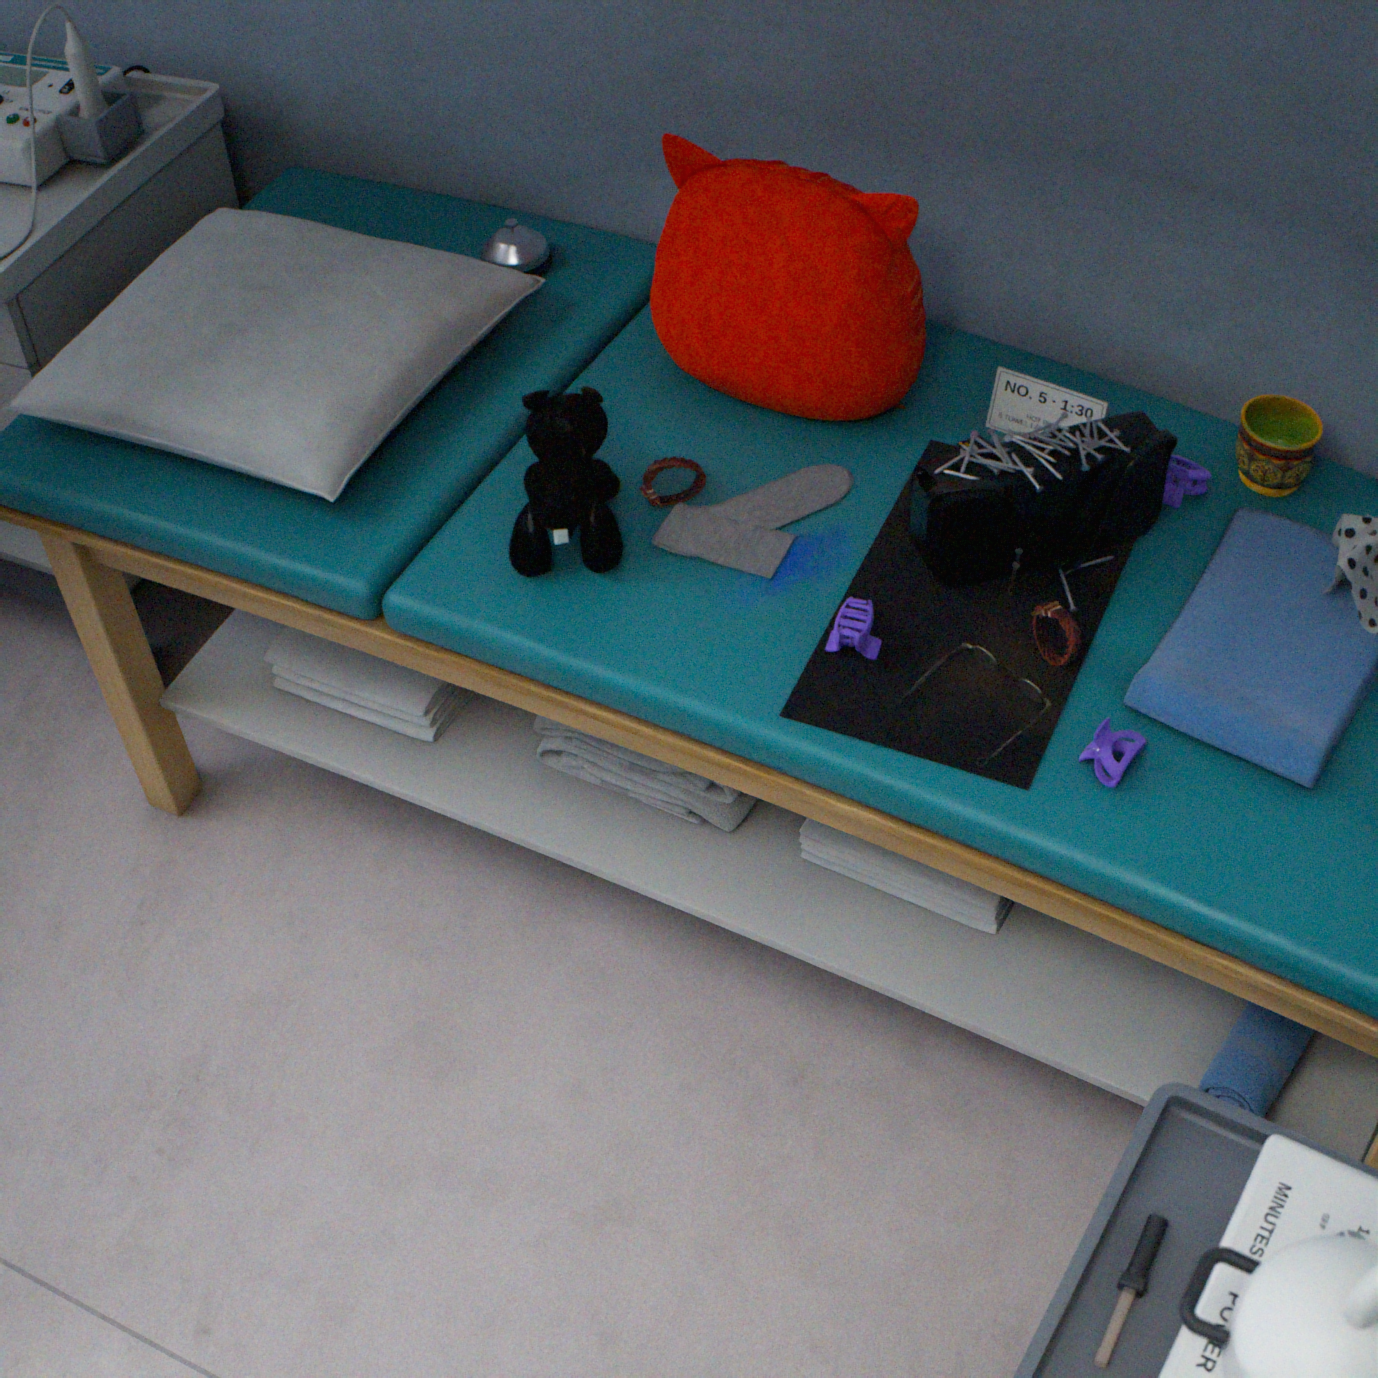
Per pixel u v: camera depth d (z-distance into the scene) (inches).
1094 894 72.78
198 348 77.16
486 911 102.03
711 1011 99.81
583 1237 94.66
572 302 84.36
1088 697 74.75
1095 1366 66.23
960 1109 97.88
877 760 73.19
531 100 83.05
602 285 84.92
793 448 80.18
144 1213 94.68
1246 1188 63.47
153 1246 93.98
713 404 81.32
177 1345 91.94
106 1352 91.70
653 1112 97.43
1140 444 72.70
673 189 85.26
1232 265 76.28
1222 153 71.22
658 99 80.37
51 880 102.70
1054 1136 97.41
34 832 104.04
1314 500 79.90
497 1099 97.56
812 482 79.08
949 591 76.69
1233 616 75.69
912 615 76.10
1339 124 67.38
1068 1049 89.44
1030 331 84.66
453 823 104.32
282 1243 94.19
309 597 78.16
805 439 80.43
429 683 93.98
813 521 78.33
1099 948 91.67
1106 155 73.84
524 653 75.60
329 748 95.72
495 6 78.23
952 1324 93.31
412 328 78.15
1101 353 84.02
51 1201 94.84
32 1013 99.23
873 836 79.28
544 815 94.11
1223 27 65.56
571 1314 93.07
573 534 77.86
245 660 98.17
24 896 102.27
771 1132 97.13
